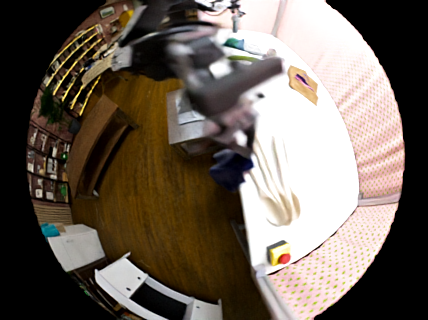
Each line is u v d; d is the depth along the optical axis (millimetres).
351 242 128
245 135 213
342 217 289
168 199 1028
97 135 720
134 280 474
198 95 67
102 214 925
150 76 159
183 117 700
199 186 1065
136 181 1061
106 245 799
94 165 926
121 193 1019
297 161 362
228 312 549
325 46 275
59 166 755
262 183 344
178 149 802
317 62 448
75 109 1155
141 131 1204
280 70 92
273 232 302
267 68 81
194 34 83
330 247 210
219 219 990
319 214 308
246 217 319
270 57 89
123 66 130
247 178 348
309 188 336
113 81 1533
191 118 698
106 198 988
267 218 310
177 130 688
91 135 723
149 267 795
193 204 1022
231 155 290
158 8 67
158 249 881
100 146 987
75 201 902
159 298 464
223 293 716
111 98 1387
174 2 68
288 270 228
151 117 1249
